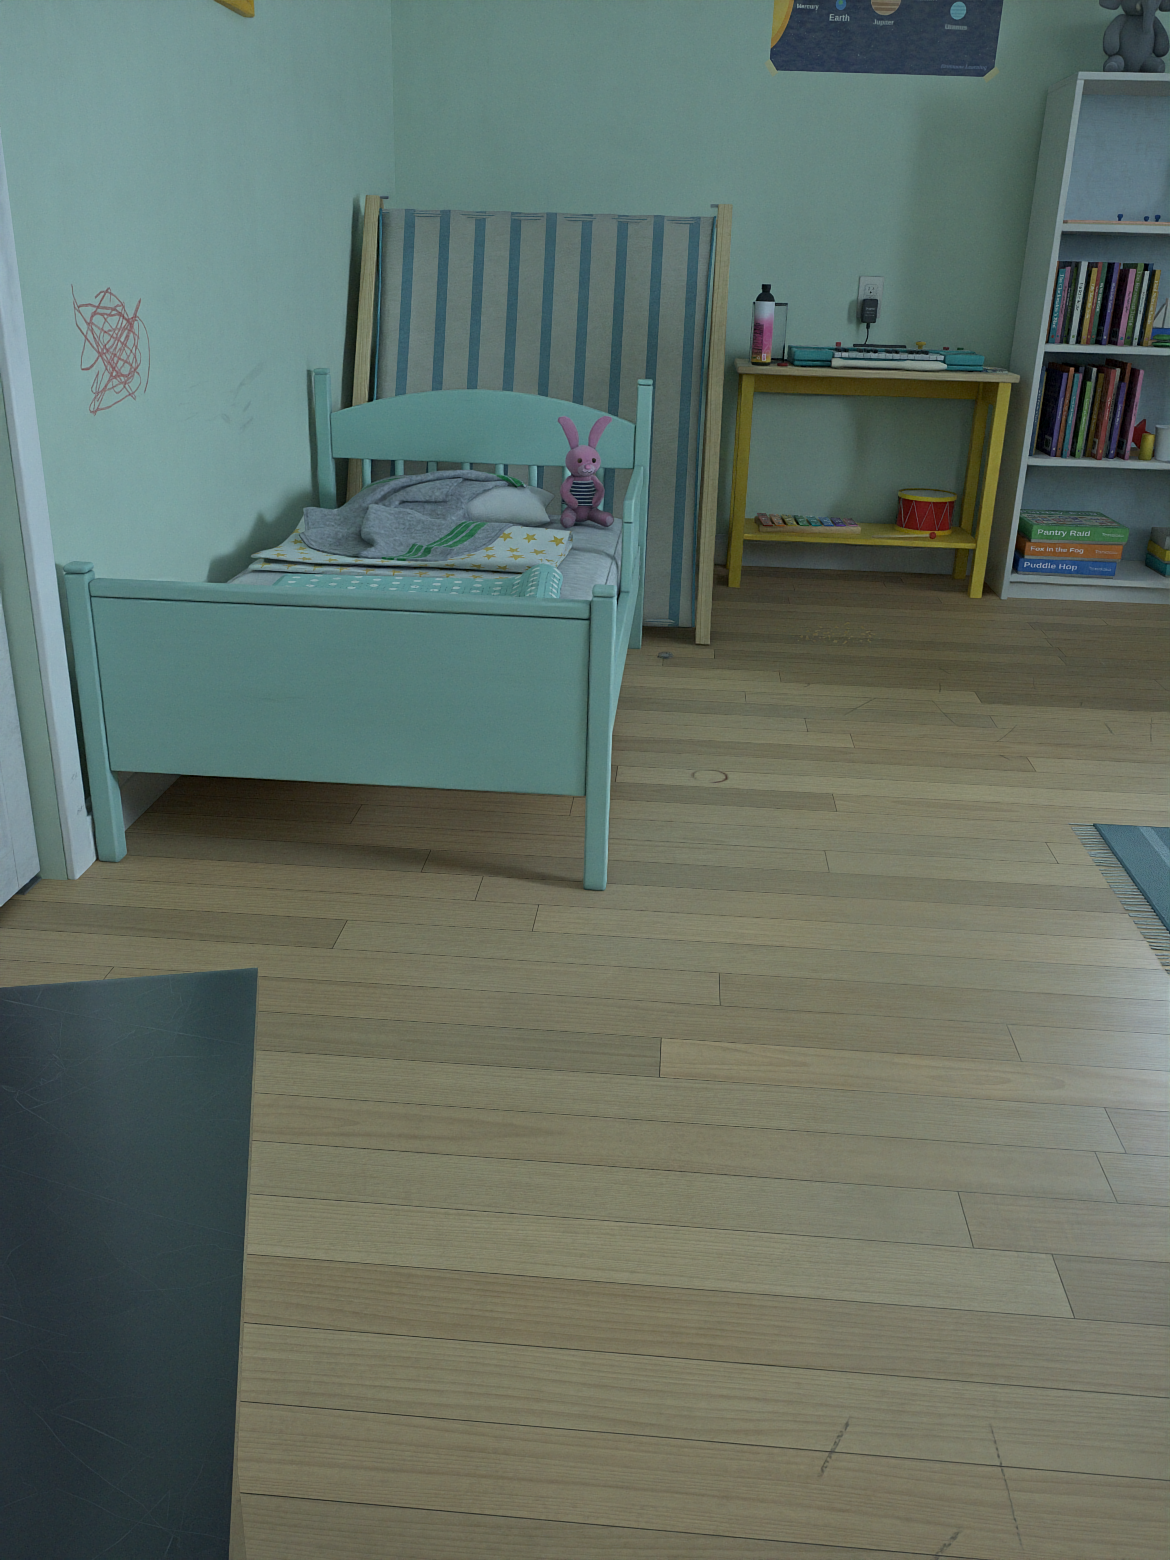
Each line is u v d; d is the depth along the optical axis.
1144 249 3.665
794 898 1.946
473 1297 1.182
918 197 3.685
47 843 1.918
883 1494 1.003
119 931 1.798
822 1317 1.171
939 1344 1.145
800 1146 1.398
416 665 1.845
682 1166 1.361
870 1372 1.114
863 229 3.726
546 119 3.687
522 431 3.009
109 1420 0.466
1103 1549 0.965
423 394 2.996
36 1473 0.445
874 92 3.598
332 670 1.858
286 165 2.782
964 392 3.806
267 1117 1.420
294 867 1.999
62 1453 0.452
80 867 1.947
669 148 3.689
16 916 1.830
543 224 3.282
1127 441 3.616
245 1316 1.154
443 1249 1.238
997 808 2.294
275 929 1.815
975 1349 1.141
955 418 3.895
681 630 3.352
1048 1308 1.188
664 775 2.400
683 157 3.695
